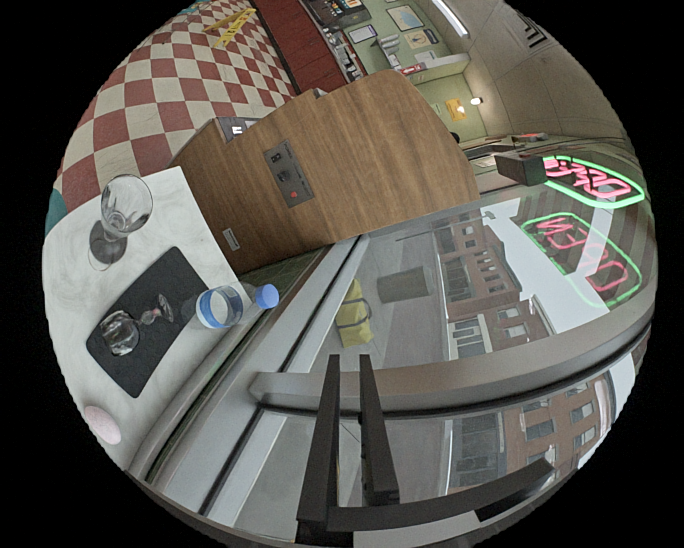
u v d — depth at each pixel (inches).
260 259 34.97
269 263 34.87
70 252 6.71
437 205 25.04
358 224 28.52
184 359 13.49
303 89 120.60
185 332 14.25
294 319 20.44
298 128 24.46
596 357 6.19
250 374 14.47
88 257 8.22
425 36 104.45
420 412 9.99
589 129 31.57
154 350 11.47
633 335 4.87
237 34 74.81
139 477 4.43
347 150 24.58
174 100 46.72
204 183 31.00
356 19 101.77
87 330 7.24
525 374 7.55
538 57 33.38
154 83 37.90
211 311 12.33
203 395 12.08
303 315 21.76
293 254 32.97
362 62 126.02
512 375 7.84
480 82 95.09
